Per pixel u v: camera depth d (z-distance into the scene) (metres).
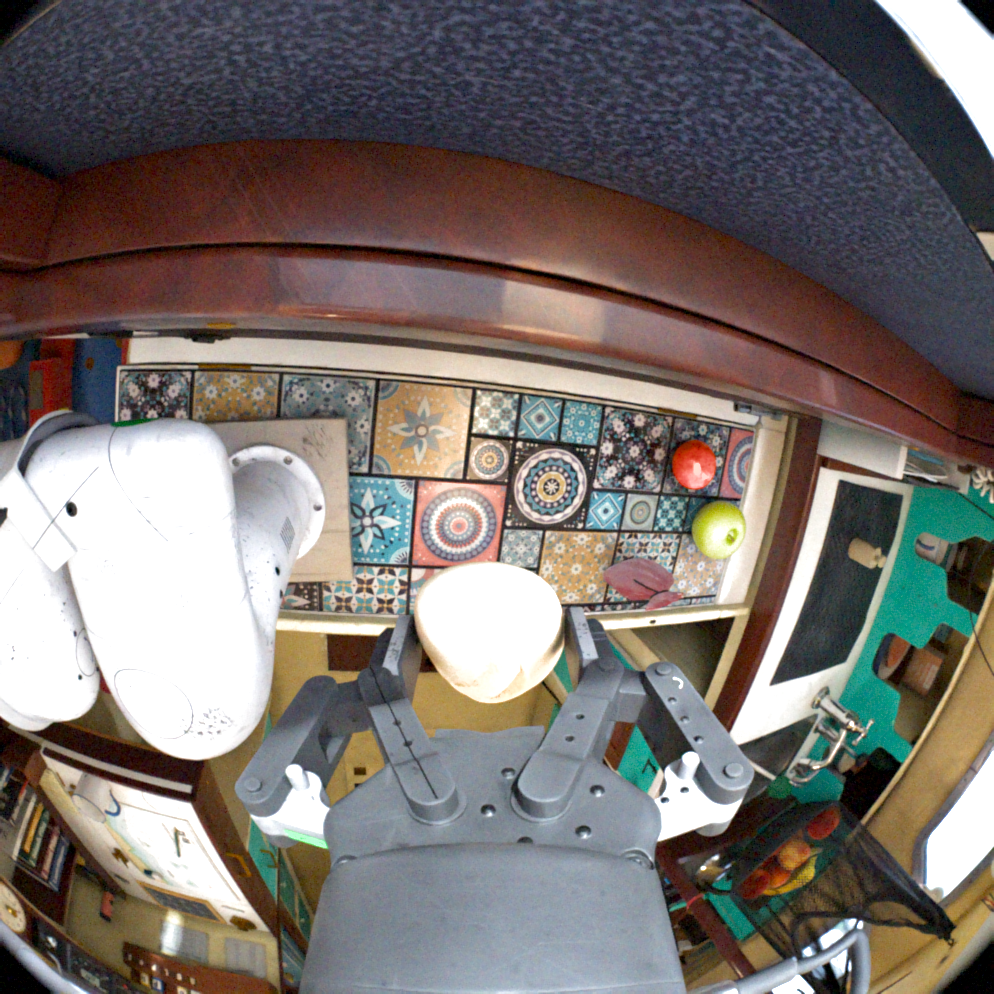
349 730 0.141
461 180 0.121
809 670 0.744
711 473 0.532
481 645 0.157
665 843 0.746
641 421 0.545
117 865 0.571
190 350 0.399
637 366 0.171
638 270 0.142
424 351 0.464
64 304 0.096
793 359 0.170
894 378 0.193
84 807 0.452
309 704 0.130
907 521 0.734
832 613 0.714
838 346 0.174
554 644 0.178
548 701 1.586
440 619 0.161
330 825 0.088
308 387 0.444
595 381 0.517
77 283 0.096
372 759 1.580
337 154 0.110
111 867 0.568
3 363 0.491
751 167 0.090
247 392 0.427
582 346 0.148
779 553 0.614
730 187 0.106
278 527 0.319
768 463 0.617
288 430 0.433
